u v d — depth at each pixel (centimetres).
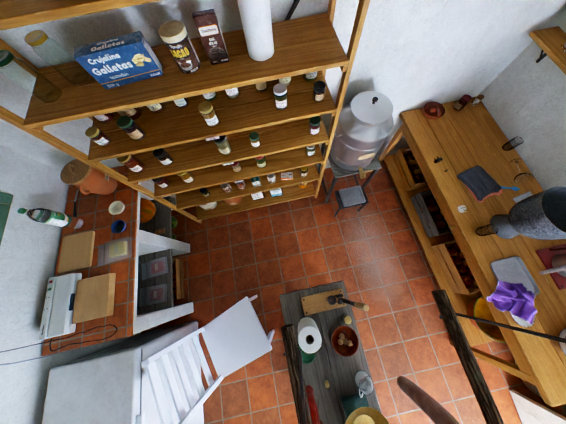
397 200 229.4
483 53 137.0
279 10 91.3
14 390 108.2
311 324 102.0
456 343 39.5
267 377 181.1
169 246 184.4
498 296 121.9
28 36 72.0
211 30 74.3
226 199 200.4
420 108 174.3
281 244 219.2
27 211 130.3
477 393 36.9
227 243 222.3
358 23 71.0
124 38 74.0
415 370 177.8
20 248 123.0
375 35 110.6
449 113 170.9
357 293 200.0
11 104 104.2
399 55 125.0
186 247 214.2
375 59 124.1
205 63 86.5
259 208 233.9
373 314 193.4
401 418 167.8
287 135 135.1
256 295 201.1
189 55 79.1
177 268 204.9
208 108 97.6
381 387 175.1
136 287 134.4
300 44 87.6
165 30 73.1
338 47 85.9
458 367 177.1
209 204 207.6
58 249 143.0
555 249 128.0
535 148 146.6
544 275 127.5
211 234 226.5
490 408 35.6
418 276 202.5
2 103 102.9
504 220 131.9
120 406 110.0
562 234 102.8
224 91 115.6
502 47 135.7
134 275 133.9
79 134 129.3
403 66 133.1
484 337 169.2
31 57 88.2
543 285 125.8
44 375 121.3
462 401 169.5
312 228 223.4
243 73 83.5
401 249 211.8
